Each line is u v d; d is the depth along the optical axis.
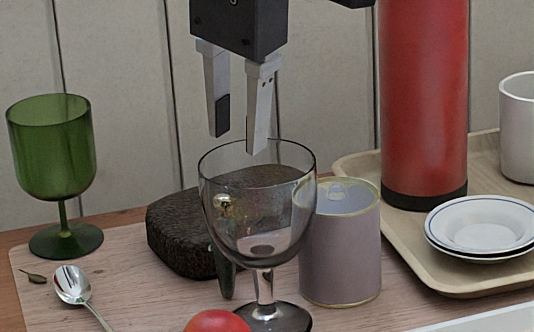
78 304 1.155
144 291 1.181
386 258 1.209
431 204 1.276
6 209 1.436
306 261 1.132
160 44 1.411
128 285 1.192
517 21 1.525
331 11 1.452
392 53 1.224
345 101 1.502
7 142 1.405
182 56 1.423
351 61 1.484
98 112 1.421
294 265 1.208
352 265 1.118
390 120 1.257
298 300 1.151
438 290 1.114
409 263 1.156
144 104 1.433
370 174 1.363
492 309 1.120
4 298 1.185
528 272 1.129
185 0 1.398
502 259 1.173
